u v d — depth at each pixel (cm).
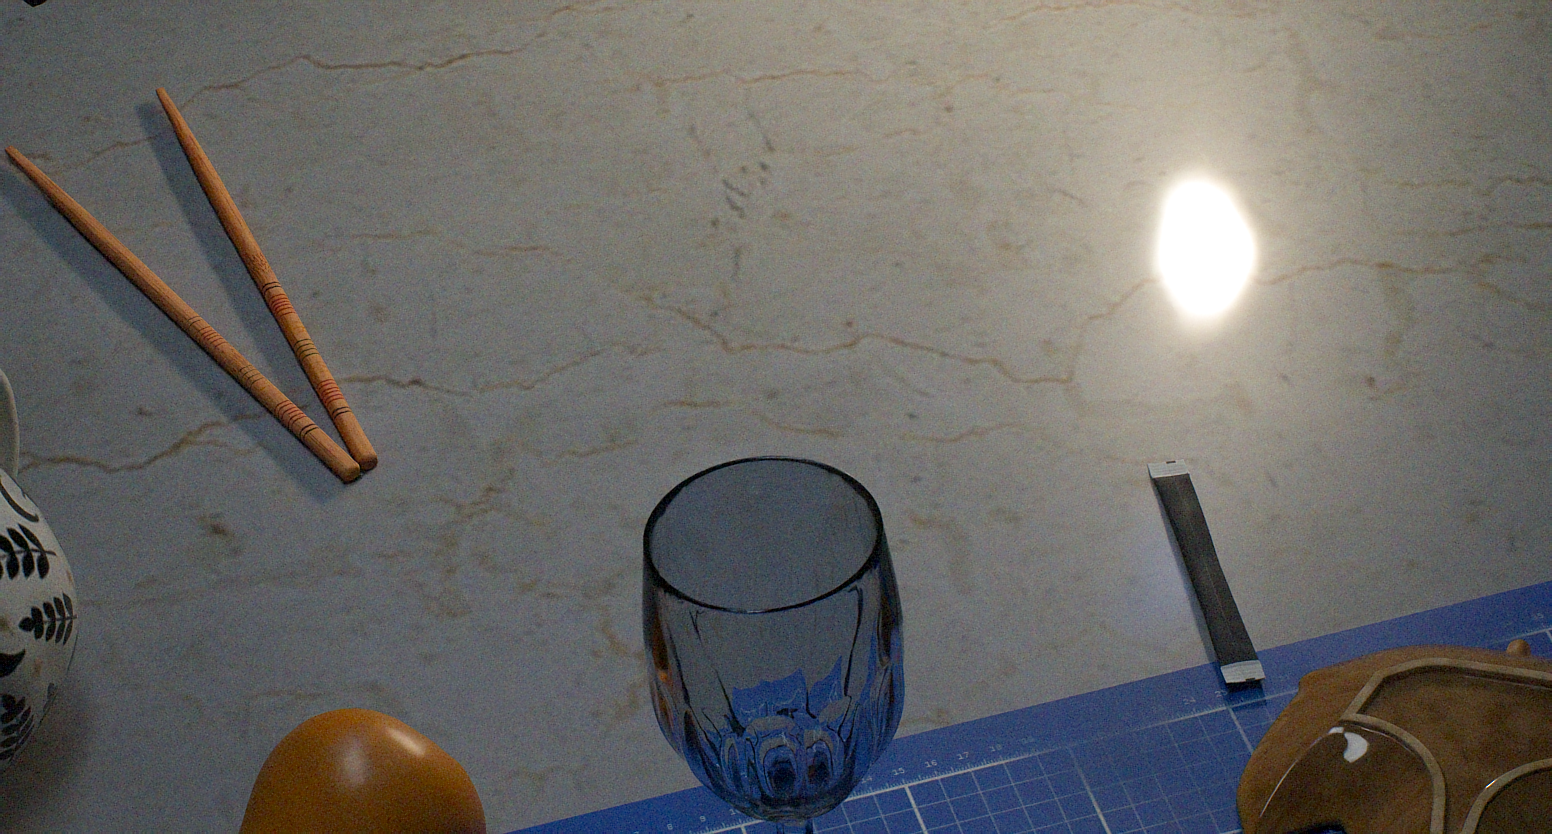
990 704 137.3
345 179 162.1
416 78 166.6
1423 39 162.0
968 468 146.0
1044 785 134.0
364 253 158.5
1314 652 137.3
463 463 148.9
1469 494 142.5
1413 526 141.6
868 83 163.4
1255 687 136.3
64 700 141.8
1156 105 160.5
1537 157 155.8
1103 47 163.7
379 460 149.5
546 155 162.0
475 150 162.7
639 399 150.6
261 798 129.1
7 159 165.3
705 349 152.3
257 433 151.3
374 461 148.9
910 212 157.1
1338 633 137.8
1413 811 129.3
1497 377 146.9
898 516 144.6
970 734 136.0
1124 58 163.0
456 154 162.6
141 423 152.3
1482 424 145.1
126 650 143.4
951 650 139.4
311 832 127.6
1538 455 143.7
